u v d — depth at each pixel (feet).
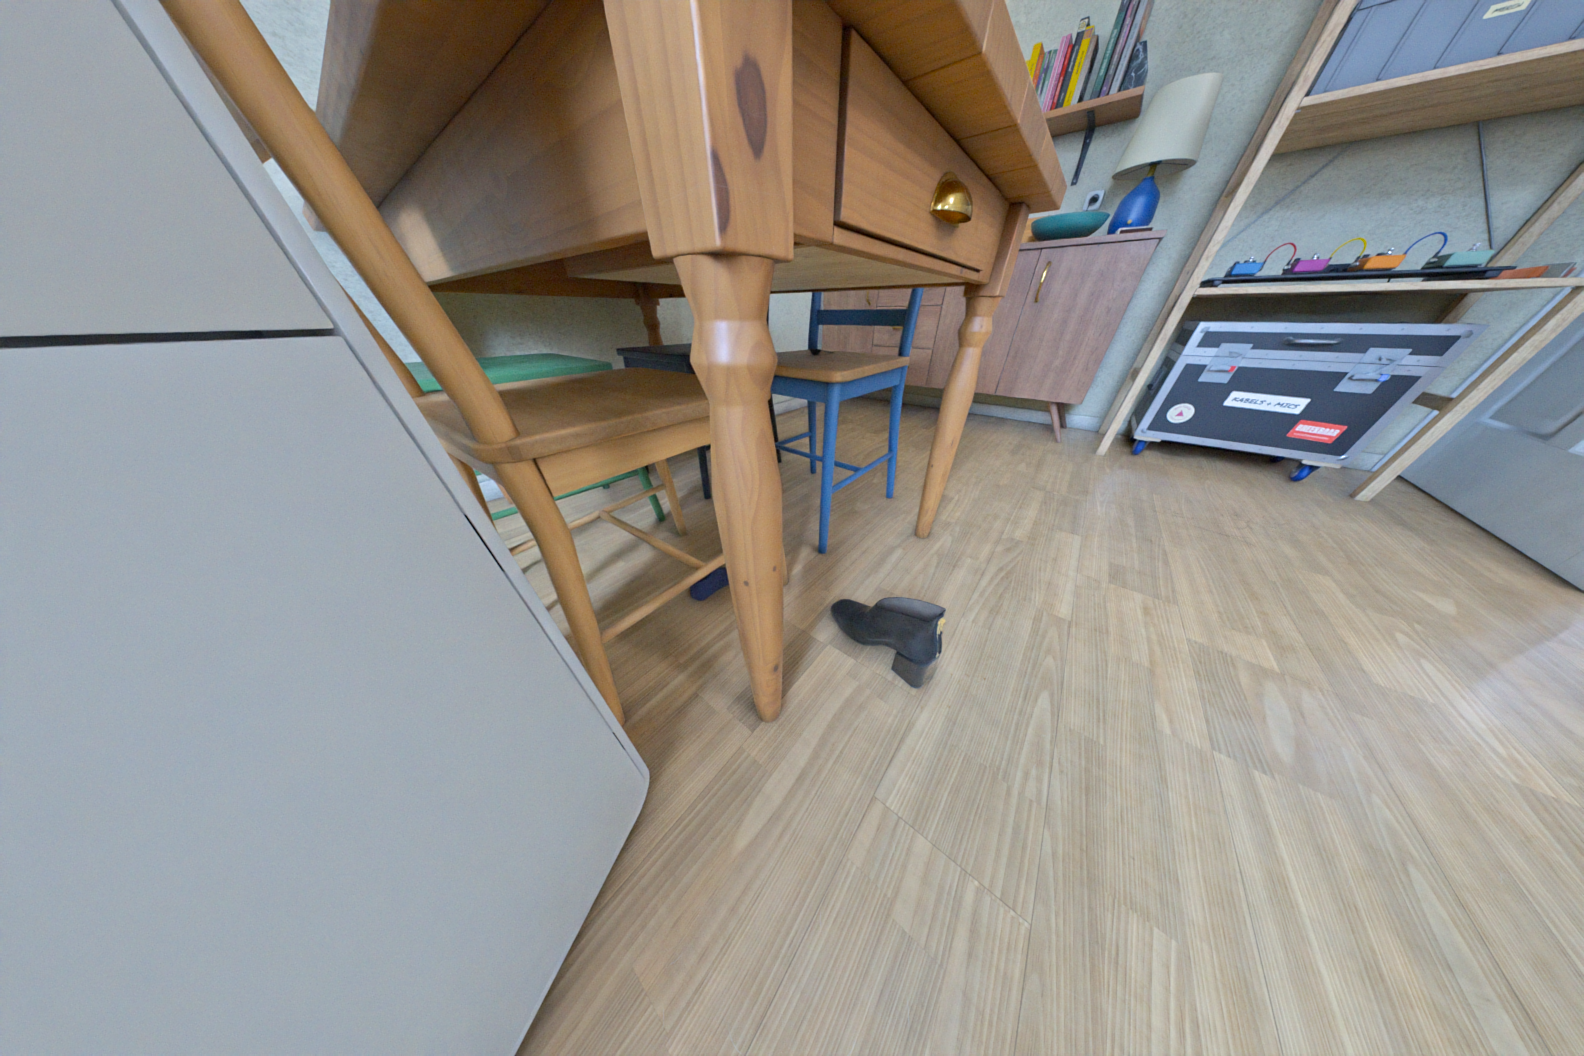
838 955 1.138
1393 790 1.534
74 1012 0.365
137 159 0.338
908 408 7.783
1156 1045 0.998
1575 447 3.034
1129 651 2.167
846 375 2.272
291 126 0.605
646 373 2.151
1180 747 1.686
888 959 1.131
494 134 0.963
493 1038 0.880
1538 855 1.350
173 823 0.405
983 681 1.989
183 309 0.370
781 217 0.673
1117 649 2.180
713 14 0.471
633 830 1.413
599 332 4.199
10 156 0.291
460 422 1.171
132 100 0.333
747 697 1.905
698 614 2.431
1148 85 4.413
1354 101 3.076
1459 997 1.069
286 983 0.512
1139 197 4.399
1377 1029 1.021
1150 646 2.200
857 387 2.617
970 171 1.337
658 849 1.363
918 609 1.924
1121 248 4.270
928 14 0.693
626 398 1.509
